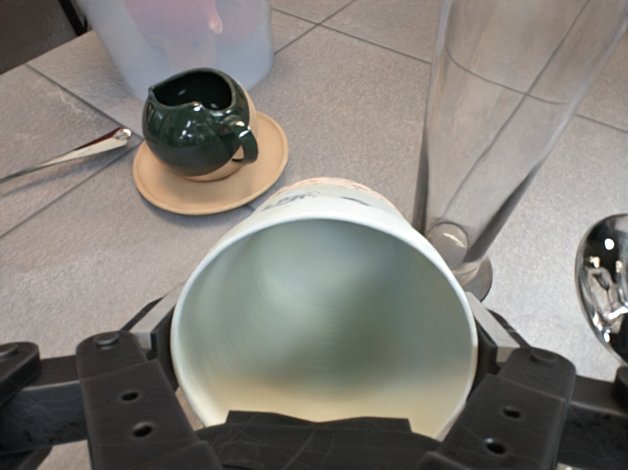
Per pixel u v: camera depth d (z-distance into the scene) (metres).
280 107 0.397
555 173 0.327
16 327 0.270
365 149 0.355
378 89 0.406
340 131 0.371
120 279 0.288
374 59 0.439
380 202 0.130
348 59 0.441
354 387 0.137
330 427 0.067
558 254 0.282
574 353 0.241
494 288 0.269
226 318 0.131
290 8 0.518
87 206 0.331
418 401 0.119
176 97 0.332
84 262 0.298
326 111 0.389
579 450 0.081
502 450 0.054
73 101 0.420
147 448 0.052
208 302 0.118
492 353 0.093
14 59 0.901
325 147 0.359
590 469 0.081
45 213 0.329
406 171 0.337
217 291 0.121
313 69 0.433
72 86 0.437
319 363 0.151
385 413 0.124
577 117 0.366
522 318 0.256
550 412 0.061
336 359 0.153
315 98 0.403
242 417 0.069
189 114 0.272
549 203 0.309
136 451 0.052
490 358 0.094
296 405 0.131
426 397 0.117
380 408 0.126
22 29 0.886
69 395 0.083
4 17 0.851
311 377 0.143
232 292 0.137
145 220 0.319
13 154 0.375
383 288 0.178
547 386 0.076
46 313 0.275
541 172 0.328
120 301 0.277
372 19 0.491
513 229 0.296
